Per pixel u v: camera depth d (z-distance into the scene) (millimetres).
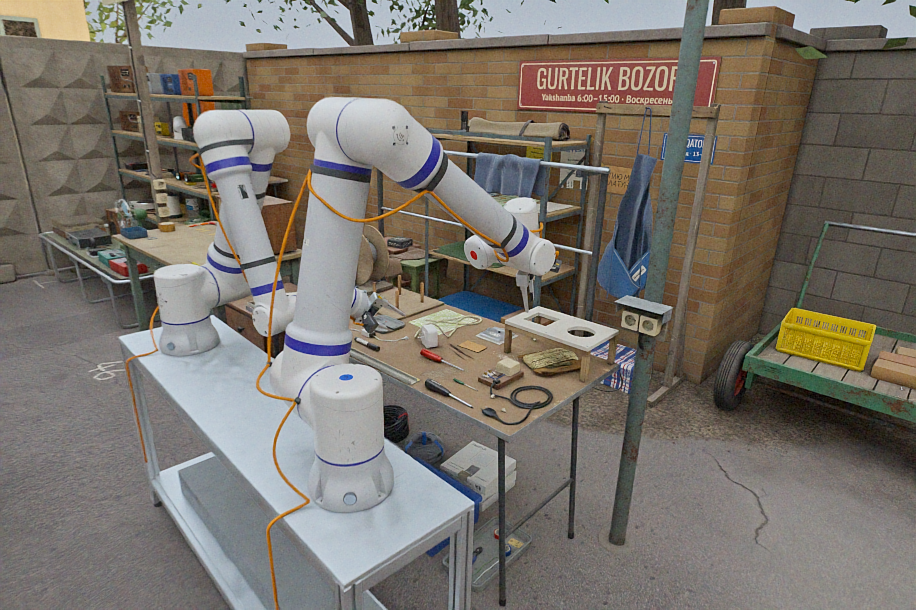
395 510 1269
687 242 3072
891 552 2219
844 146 3645
